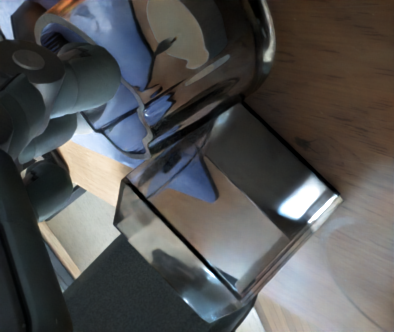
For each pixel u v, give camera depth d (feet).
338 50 0.659
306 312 1.268
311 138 0.816
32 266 0.224
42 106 0.328
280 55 0.744
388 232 0.826
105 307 3.170
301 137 0.833
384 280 0.924
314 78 0.724
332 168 0.826
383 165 0.735
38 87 0.325
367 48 0.624
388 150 0.709
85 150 1.744
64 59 0.369
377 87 0.652
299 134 0.831
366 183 0.788
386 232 0.830
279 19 0.699
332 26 0.641
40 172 0.558
